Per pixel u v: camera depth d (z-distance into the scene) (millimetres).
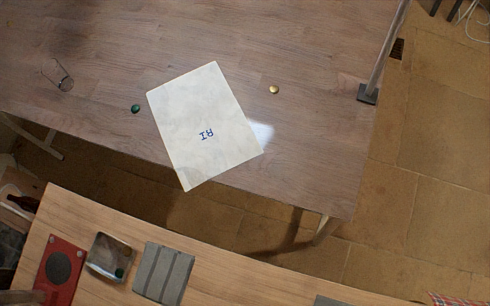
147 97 992
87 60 1042
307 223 1801
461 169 1912
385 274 1721
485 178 1897
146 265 848
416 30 2239
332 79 1022
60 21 1107
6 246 1175
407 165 1913
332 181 921
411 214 1827
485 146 1964
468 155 1942
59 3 1141
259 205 1827
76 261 833
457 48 2202
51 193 906
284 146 950
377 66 849
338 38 1073
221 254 869
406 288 1697
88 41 1069
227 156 937
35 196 1353
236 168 928
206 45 1056
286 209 1823
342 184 919
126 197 1823
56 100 992
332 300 826
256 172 925
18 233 1292
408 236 1786
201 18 1094
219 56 1042
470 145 1963
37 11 1131
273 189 911
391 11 1122
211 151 941
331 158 942
